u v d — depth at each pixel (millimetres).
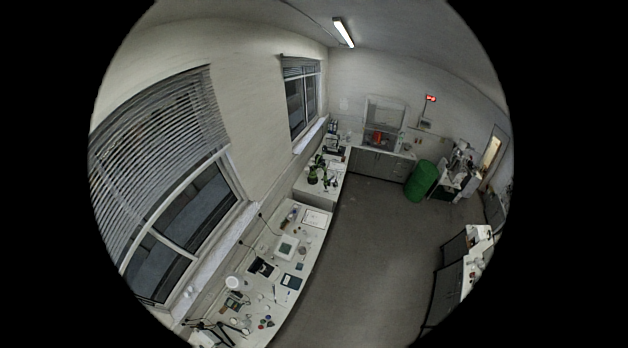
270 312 747
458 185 1736
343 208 2680
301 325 970
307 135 2258
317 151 2821
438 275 870
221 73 670
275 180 1617
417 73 1816
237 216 1138
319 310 1183
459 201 1957
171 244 510
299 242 1386
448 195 1981
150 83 268
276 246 1339
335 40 1666
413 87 2054
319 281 1599
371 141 2980
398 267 1478
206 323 421
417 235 1828
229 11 403
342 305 1202
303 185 2121
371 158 2903
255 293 917
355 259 1816
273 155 1479
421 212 2198
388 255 1722
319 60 2110
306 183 2150
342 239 2154
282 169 1740
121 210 186
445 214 1901
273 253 1271
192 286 525
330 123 3199
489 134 994
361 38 1324
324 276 1660
